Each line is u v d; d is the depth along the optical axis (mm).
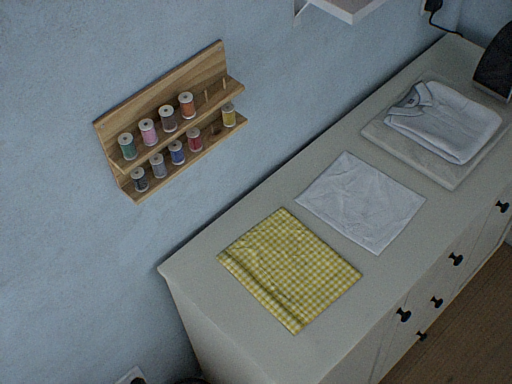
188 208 1356
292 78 1353
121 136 1009
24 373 1258
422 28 1701
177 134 1068
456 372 2026
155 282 1441
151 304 1490
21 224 999
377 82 1691
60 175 1001
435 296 1739
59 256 1121
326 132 1589
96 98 959
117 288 1334
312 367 1203
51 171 980
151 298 1472
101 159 1052
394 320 1462
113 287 1319
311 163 1528
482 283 2226
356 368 1520
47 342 1255
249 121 1329
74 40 860
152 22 950
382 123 1567
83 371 1438
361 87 1635
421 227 1389
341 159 1526
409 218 1403
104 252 1219
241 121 1203
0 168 897
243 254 1374
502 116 1557
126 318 1440
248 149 1395
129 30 925
